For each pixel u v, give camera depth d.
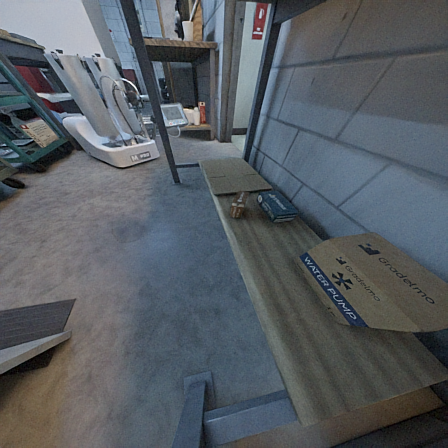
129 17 0.467
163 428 0.318
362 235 0.307
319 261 0.332
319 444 0.306
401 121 0.323
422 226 0.323
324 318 0.327
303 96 0.548
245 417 0.239
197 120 1.718
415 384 0.256
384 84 0.337
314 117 0.521
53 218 0.793
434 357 0.282
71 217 0.801
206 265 0.601
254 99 0.727
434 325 0.193
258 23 1.273
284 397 0.256
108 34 1.720
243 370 0.383
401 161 0.335
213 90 1.464
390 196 0.365
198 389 0.328
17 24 1.244
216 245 0.675
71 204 0.884
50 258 0.616
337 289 0.300
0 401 0.342
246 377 0.374
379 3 0.320
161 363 0.391
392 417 0.332
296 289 0.372
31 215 0.809
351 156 0.431
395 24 0.305
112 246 0.664
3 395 0.349
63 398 0.346
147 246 0.666
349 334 0.306
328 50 0.436
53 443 0.303
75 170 1.215
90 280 0.550
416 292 0.224
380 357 0.281
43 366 0.381
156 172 1.205
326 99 0.469
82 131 1.141
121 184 1.060
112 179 1.112
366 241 0.295
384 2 0.313
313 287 0.368
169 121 1.257
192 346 0.417
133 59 4.331
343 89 0.418
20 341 0.417
